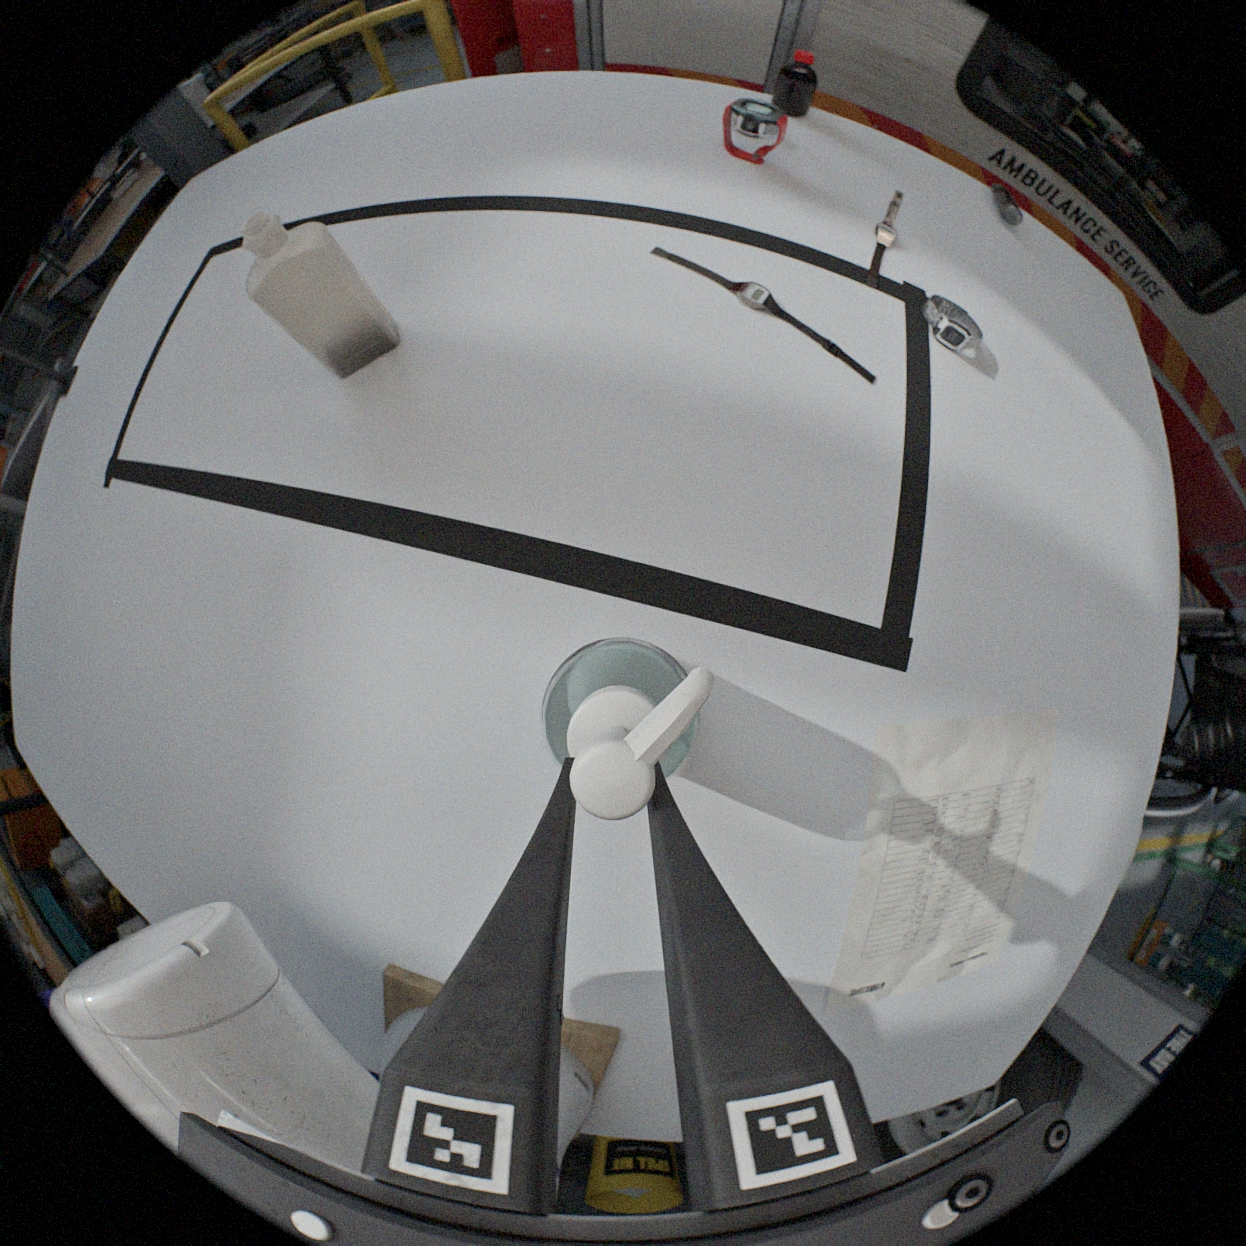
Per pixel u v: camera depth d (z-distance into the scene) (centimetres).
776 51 37.9
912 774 31.9
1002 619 32.4
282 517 32.5
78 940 44.3
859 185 33.9
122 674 32.0
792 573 32.4
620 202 33.6
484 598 32.3
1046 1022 38.3
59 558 32.4
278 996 13.3
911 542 32.5
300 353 33.0
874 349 33.1
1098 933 116.8
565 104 34.3
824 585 32.4
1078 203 36.4
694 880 9.4
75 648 32.0
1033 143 30.0
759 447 32.7
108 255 60.1
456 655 32.2
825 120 34.5
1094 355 33.5
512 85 34.7
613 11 33.0
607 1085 30.9
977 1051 30.7
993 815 31.8
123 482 32.7
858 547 32.5
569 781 13.3
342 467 32.6
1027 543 32.6
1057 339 33.5
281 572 32.4
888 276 33.4
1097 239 41.4
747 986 6.5
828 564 32.5
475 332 33.0
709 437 32.7
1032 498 32.8
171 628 32.2
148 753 31.7
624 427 32.7
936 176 34.3
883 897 31.6
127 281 34.1
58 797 31.1
